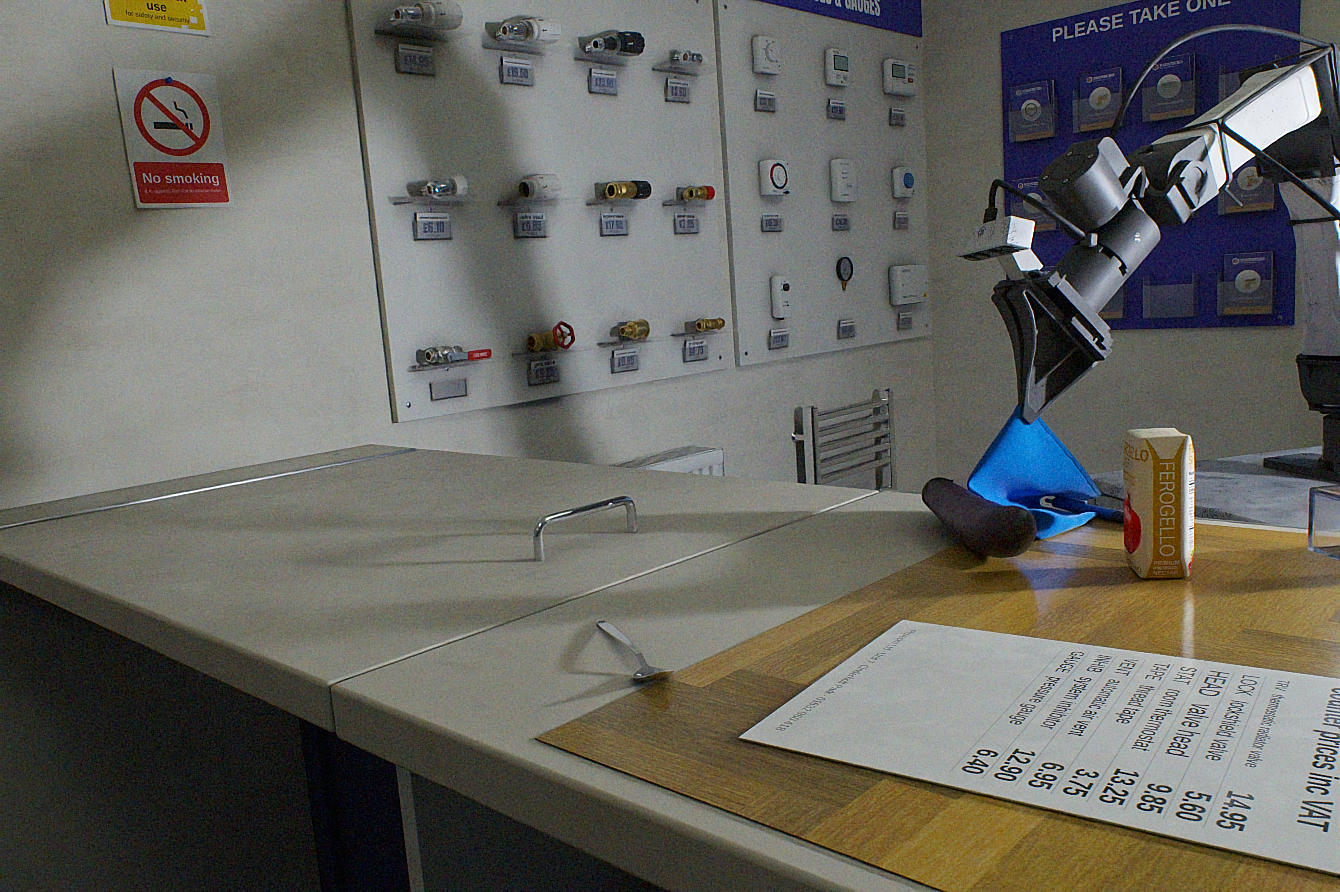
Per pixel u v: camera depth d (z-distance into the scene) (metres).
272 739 1.779
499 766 0.565
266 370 1.736
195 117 1.628
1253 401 2.695
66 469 1.527
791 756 0.532
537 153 2.098
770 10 2.599
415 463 1.609
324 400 1.814
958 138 3.122
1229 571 0.779
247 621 0.841
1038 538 0.900
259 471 1.646
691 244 2.438
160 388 1.616
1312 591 0.721
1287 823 0.434
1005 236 0.905
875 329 3.018
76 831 1.564
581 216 2.190
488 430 2.070
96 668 1.572
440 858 0.736
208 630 0.825
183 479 1.622
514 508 1.211
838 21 2.807
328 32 1.783
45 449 1.506
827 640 0.696
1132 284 2.842
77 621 1.549
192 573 1.014
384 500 1.322
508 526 1.119
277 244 1.738
